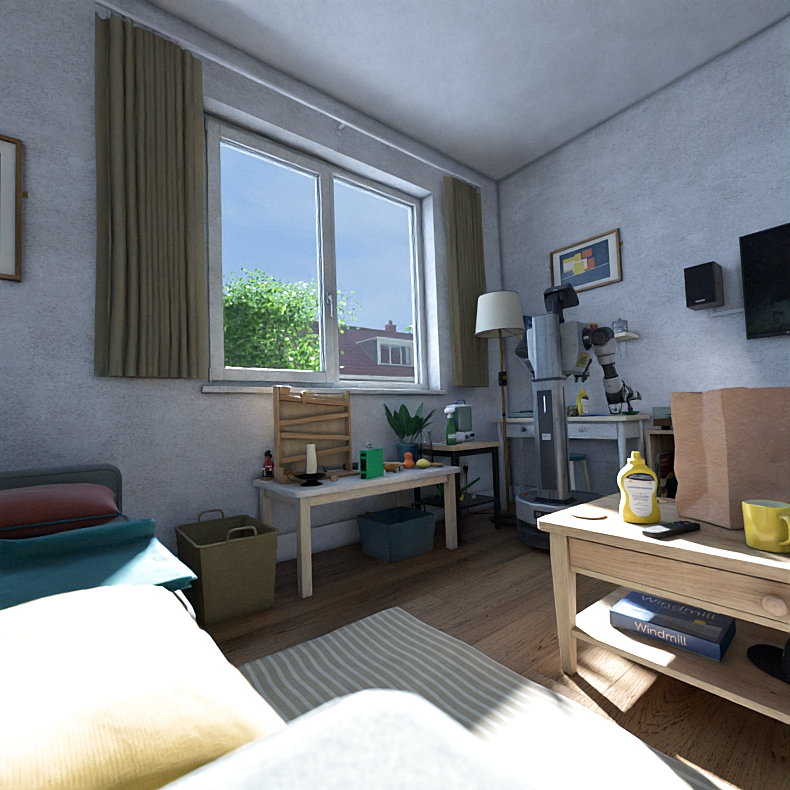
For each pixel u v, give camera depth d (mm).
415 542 2188
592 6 2048
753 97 2248
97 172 1713
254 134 2373
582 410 2840
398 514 2482
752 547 895
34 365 1624
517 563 2035
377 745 181
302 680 1171
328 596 1733
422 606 1612
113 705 285
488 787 160
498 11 2057
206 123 2178
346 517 2457
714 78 2383
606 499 1436
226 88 2161
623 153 2771
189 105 1922
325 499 1819
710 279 2236
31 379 1616
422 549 2222
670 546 933
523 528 2242
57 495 1152
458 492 2419
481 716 1007
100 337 1714
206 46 2109
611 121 2832
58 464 1652
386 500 2647
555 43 2247
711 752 886
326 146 2522
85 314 1734
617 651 1063
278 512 2201
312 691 1122
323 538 2336
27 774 235
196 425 1976
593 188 2928
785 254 2094
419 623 1460
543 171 3235
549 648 1296
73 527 1128
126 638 374
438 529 2691
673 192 2543
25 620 396
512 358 3458
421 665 1222
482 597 1673
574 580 1179
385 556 2118
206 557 1500
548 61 2361
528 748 907
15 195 1602
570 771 845
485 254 3423
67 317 1697
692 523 1043
